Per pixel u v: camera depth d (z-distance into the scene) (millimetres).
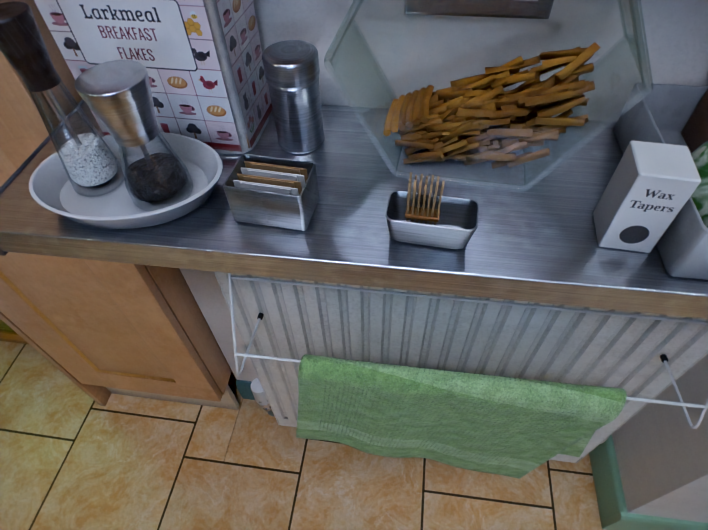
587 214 441
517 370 787
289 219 425
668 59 478
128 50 434
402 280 418
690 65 480
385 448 796
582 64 410
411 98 481
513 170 485
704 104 474
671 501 937
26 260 803
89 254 454
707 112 468
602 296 397
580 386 592
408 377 607
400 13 480
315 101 473
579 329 659
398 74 533
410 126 456
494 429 671
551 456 726
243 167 446
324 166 496
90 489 1208
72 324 977
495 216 442
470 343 739
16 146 582
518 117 495
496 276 397
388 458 1242
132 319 905
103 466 1245
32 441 1293
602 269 398
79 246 446
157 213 419
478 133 437
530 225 433
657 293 384
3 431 1313
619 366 723
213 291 950
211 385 1125
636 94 474
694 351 663
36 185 451
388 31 496
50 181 468
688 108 493
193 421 1321
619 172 388
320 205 457
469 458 785
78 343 1049
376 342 767
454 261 408
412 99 476
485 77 463
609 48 478
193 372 1068
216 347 1132
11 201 473
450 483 1198
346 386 631
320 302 706
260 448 1267
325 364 618
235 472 1229
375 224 439
